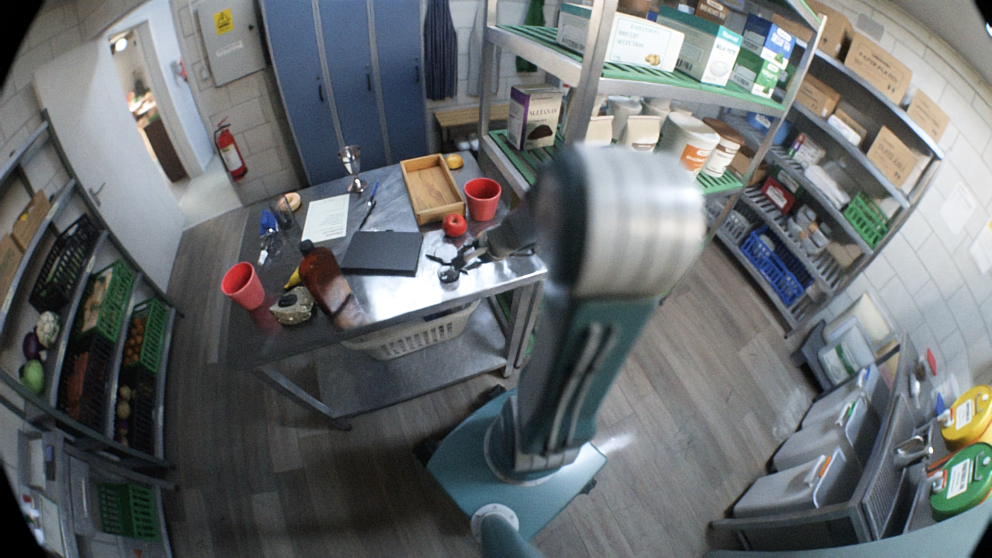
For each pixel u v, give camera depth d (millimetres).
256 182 2068
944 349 644
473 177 1077
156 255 1457
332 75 1467
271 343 627
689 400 1482
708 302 1918
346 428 1220
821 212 1612
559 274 183
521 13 1972
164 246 1584
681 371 1591
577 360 227
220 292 1613
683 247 162
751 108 730
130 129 1089
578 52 583
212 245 1855
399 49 1533
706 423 1397
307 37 1216
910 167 688
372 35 1398
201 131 2398
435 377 1248
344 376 1198
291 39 1174
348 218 907
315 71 1395
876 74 668
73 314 454
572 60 534
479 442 577
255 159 1927
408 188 932
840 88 1112
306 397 906
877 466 415
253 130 1756
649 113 1134
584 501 1162
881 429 520
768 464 1216
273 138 1897
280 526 902
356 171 941
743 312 1889
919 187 754
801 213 1508
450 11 1782
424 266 814
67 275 489
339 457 1177
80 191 512
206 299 1562
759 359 1653
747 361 1643
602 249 157
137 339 1029
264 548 806
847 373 1238
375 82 1632
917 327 901
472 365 1297
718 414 1428
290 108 1480
